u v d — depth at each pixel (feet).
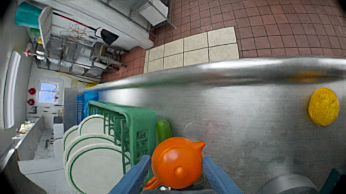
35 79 4.426
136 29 4.403
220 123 0.722
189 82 0.866
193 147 0.464
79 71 7.038
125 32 4.040
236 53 3.144
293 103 0.453
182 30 4.464
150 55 5.474
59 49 3.854
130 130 0.826
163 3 4.302
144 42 4.998
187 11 4.408
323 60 0.264
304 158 0.347
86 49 5.446
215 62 0.665
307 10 1.513
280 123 0.492
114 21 3.355
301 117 0.411
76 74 7.350
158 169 0.391
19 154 1.011
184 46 4.326
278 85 0.520
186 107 0.888
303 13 1.648
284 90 0.495
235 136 0.651
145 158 0.398
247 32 2.925
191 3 4.318
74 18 3.003
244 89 0.650
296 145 0.403
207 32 3.788
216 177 0.259
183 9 4.558
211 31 3.687
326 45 1.292
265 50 2.600
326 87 0.307
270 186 0.401
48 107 5.322
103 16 2.930
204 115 0.796
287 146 0.439
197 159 0.413
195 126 0.827
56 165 1.681
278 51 2.356
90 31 4.029
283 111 0.489
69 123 2.705
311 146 0.335
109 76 8.325
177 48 4.521
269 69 0.474
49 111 5.454
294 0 1.742
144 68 5.631
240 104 0.658
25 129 2.201
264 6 2.490
